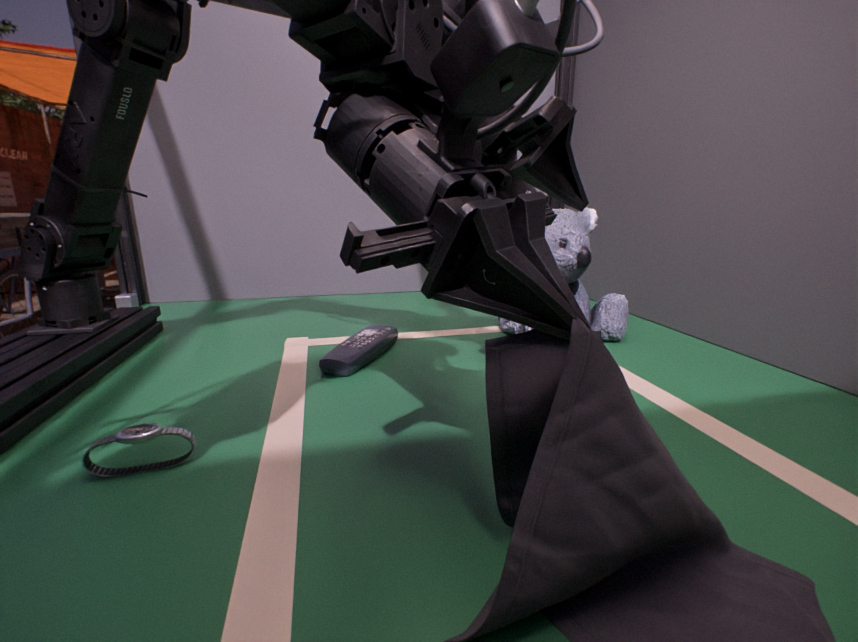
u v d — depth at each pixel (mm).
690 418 406
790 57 500
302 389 469
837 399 447
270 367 532
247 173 857
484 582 231
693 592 214
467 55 196
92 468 315
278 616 211
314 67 837
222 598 221
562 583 193
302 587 228
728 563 218
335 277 945
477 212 207
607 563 198
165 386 477
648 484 201
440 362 549
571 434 202
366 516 279
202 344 619
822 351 484
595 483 199
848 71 446
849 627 207
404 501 293
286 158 865
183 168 830
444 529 268
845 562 244
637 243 763
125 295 817
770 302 538
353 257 194
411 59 251
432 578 233
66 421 401
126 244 814
